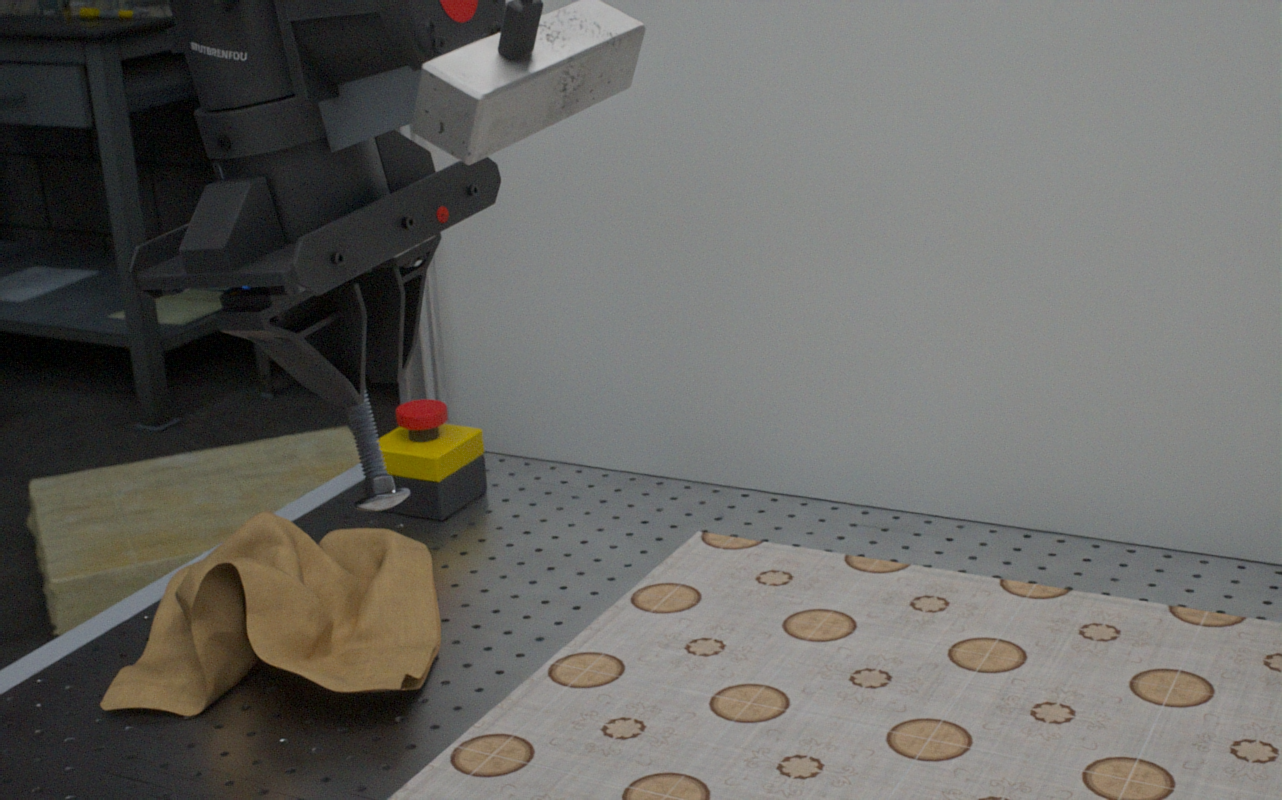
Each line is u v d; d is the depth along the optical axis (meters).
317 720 1.084
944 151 1.239
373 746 1.051
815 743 1.024
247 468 3.243
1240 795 0.949
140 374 3.814
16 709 1.119
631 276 1.391
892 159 1.259
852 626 1.163
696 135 1.326
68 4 3.627
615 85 0.595
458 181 0.654
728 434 1.395
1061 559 1.247
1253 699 1.045
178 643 1.182
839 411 1.342
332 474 3.190
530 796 0.987
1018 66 1.195
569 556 1.304
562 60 0.558
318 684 1.129
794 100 1.280
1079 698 1.057
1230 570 1.215
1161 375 1.216
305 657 1.118
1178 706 1.042
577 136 1.374
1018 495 1.294
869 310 1.304
